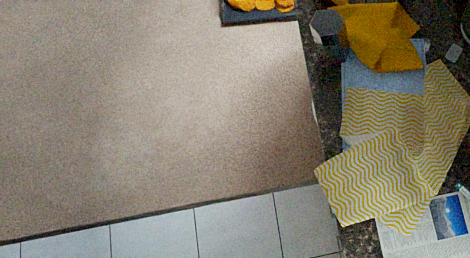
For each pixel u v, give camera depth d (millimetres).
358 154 1080
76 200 1855
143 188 1899
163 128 1985
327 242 1917
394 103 1136
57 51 2036
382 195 1058
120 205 1868
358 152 1080
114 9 2128
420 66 1161
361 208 1040
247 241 1882
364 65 1160
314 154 2026
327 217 1949
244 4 2148
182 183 1923
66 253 1792
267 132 2032
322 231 1929
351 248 1023
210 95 2054
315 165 2011
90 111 1971
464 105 1132
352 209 1038
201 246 1856
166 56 2087
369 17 1187
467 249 1051
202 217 1890
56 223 1820
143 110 1999
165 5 2164
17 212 1816
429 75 1163
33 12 2079
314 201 1963
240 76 2098
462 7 1252
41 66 2007
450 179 1098
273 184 1965
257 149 2003
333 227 1939
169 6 2165
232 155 1983
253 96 2076
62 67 2016
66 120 1948
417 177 1062
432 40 1209
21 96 1957
